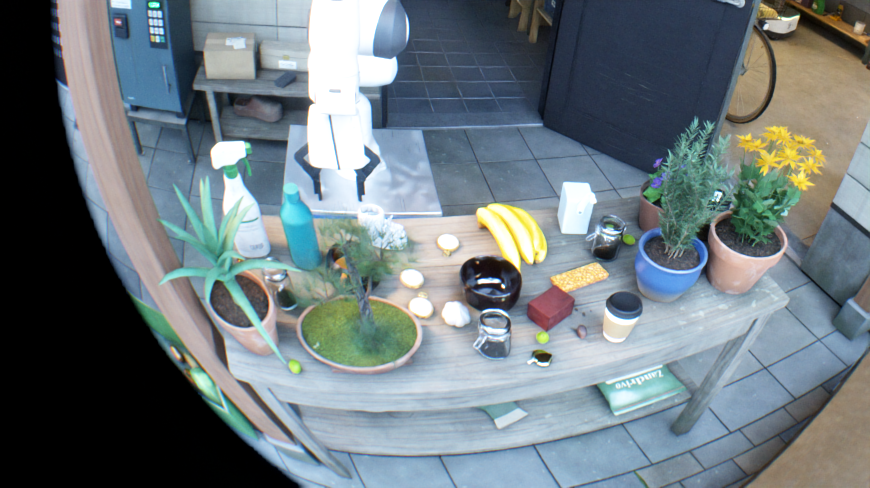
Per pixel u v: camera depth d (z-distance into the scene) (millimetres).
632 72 2659
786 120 3663
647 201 1167
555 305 864
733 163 2989
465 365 713
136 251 343
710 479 1050
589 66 2749
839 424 919
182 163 1563
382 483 722
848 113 3979
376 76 1266
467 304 857
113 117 348
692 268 967
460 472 904
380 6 828
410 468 843
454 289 883
